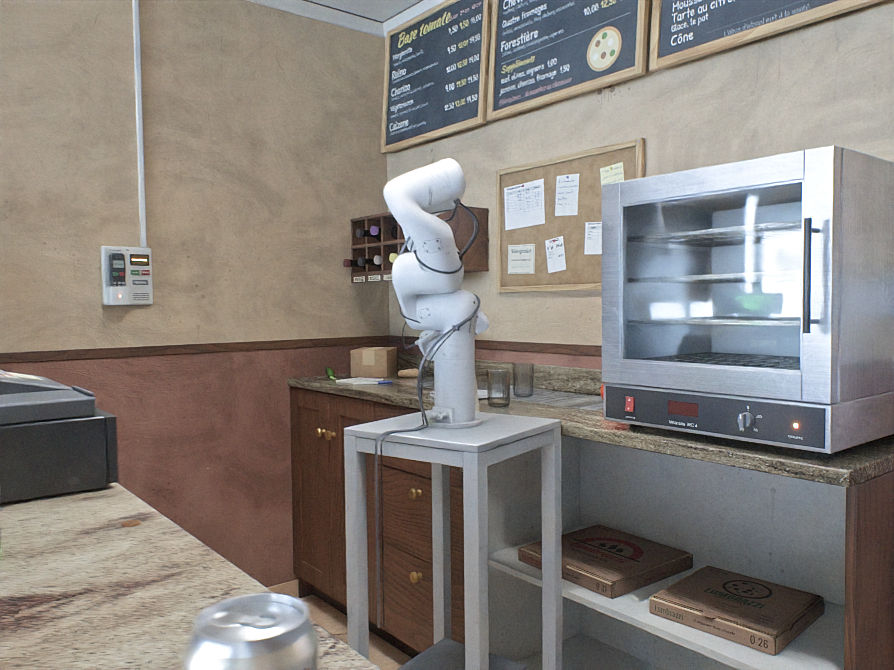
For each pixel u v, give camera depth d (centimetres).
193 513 262.2
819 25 169.6
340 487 256.8
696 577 175.2
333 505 260.9
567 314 234.0
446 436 150.4
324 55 291.4
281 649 33.8
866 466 125.3
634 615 163.4
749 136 183.8
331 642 57.3
